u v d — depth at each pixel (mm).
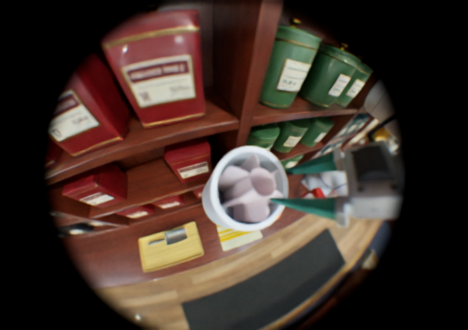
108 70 127
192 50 110
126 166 414
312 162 178
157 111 163
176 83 137
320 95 253
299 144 535
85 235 433
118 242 468
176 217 571
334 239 1248
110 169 301
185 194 617
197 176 379
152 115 165
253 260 1152
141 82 120
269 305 882
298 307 846
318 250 1186
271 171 235
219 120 205
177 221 561
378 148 85
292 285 985
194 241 511
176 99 156
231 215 275
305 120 391
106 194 270
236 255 1178
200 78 144
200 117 199
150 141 173
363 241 1192
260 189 216
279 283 1008
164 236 511
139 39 82
